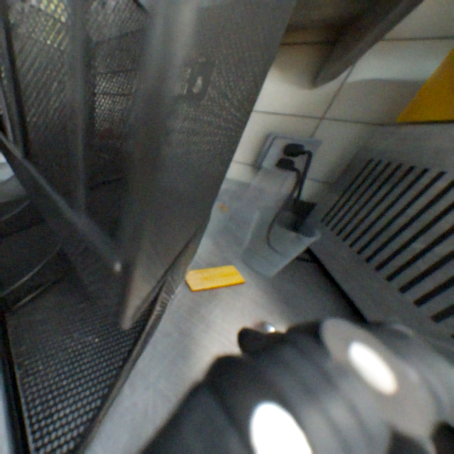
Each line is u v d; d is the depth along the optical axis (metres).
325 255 0.281
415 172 0.199
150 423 0.116
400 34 0.269
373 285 0.202
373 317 0.192
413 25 0.261
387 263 0.196
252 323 0.189
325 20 0.286
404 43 0.270
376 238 0.216
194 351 0.157
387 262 0.196
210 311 0.194
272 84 0.365
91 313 0.171
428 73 0.268
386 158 0.237
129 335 0.159
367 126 0.316
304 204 0.399
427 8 0.251
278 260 0.296
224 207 0.446
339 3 0.249
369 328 0.057
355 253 0.235
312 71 0.330
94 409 0.117
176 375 0.140
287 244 0.347
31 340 0.145
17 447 0.094
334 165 0.356
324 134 0.349
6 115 0.116
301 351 0.050
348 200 0.273
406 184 0.204
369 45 0.233
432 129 0.197
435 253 0.162
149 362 0.145
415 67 0.272
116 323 0.067
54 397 0.119
